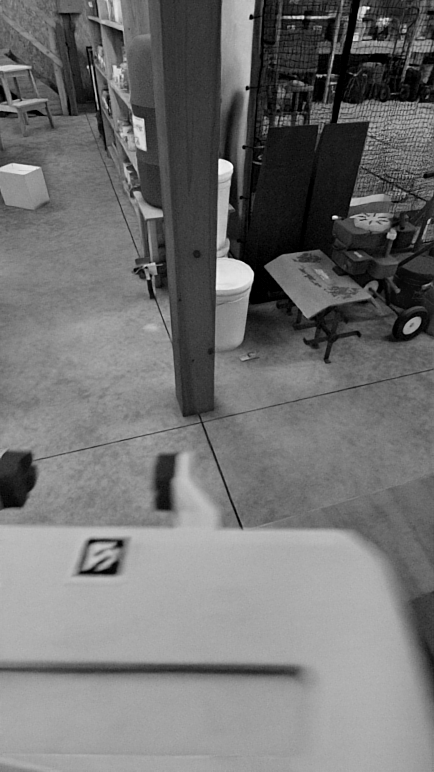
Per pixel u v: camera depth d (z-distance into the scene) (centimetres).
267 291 234.5
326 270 196.5
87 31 644.8
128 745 7.8
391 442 163.8
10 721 8.1
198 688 8.7
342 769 7.4
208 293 134.9
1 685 8.7
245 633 9.5
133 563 11.0
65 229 314.0
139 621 9.6
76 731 8.0
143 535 11.8
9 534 11.8
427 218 242.2
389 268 183.0
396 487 44.9
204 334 146.0
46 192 349.8
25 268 267.5
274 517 139.3
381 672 8.8
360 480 150.5
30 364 196.8
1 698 8.5
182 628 9.5
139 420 171.1
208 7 86.8
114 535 11.8
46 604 10.0
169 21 86.4
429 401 181.0
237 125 214.1
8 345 207.5
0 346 206.8
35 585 10.4
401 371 195.7
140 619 9.7
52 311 230.6
